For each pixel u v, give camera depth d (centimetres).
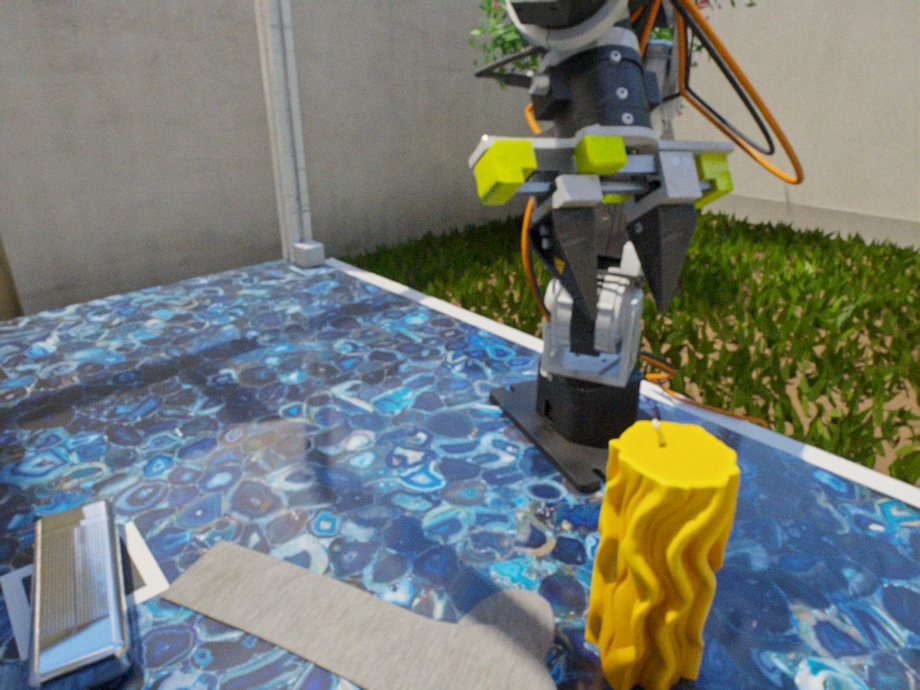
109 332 82.7
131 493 52.3
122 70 252.6
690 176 35.1
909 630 40.0
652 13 39.7
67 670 34.7
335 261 112.5
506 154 31.1
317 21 304.5
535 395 65.7
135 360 75.1
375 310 90.1
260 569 44.3
